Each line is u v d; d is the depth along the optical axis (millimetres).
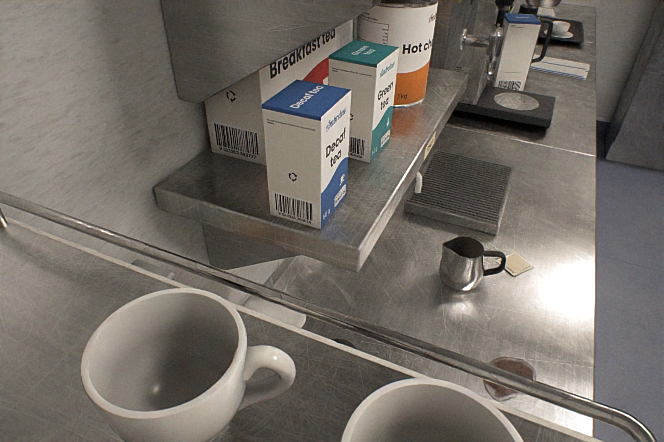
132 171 551
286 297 234
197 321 219
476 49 1620
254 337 254
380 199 571
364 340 936
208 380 225
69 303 271
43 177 446
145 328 213
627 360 1983
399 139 693
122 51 491
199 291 211
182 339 224
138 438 173
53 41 419
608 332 2101
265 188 586
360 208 555
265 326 260
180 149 619
